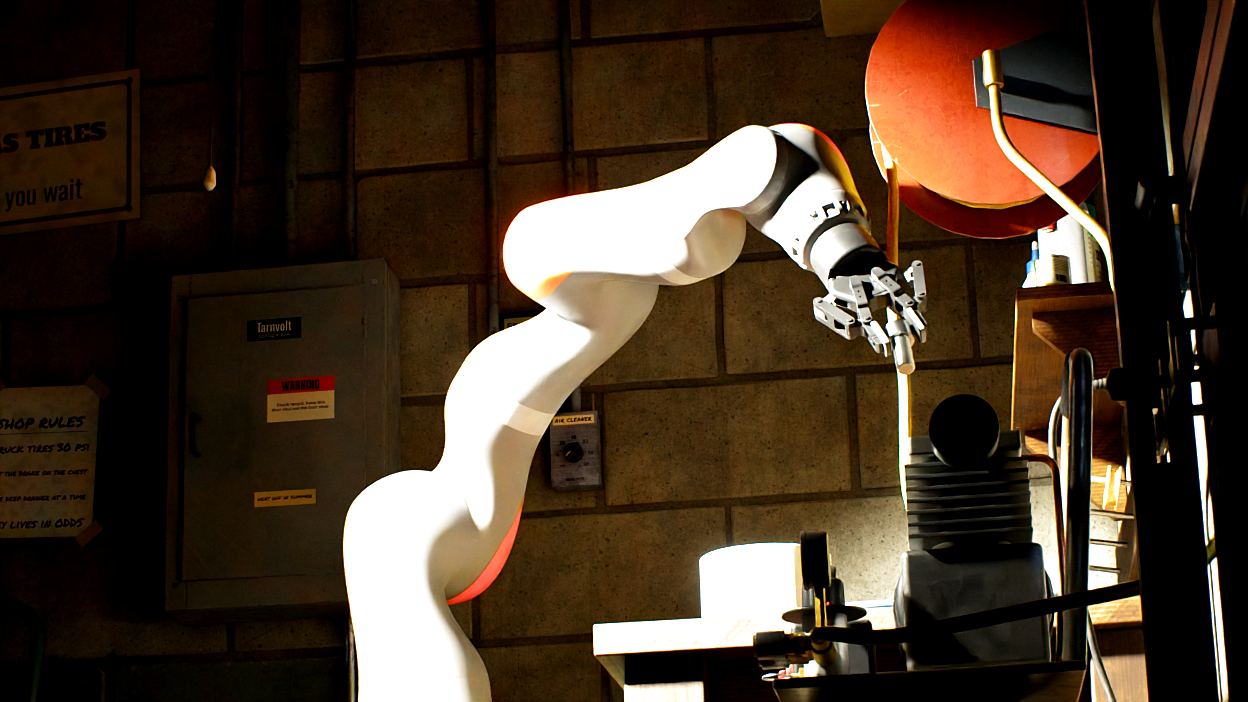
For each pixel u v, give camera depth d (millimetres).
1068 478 2246
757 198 2833
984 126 2887
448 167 4164
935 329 3962
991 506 2248
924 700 2239
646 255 3022
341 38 4256
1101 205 3699
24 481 4100
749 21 4157
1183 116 1979
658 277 3042
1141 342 2064
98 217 4221
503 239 4109
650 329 4030
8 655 4027
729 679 2766
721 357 4004
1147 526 2020
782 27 4151
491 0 4206
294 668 3954
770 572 2852
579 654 3895
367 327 3964
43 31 4345
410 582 3173
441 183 4152
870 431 3930
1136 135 2116
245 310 4001
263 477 3917
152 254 4192
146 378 4129
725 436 3962
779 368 3980
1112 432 3600
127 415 4116
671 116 4129
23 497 4092
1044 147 2870
